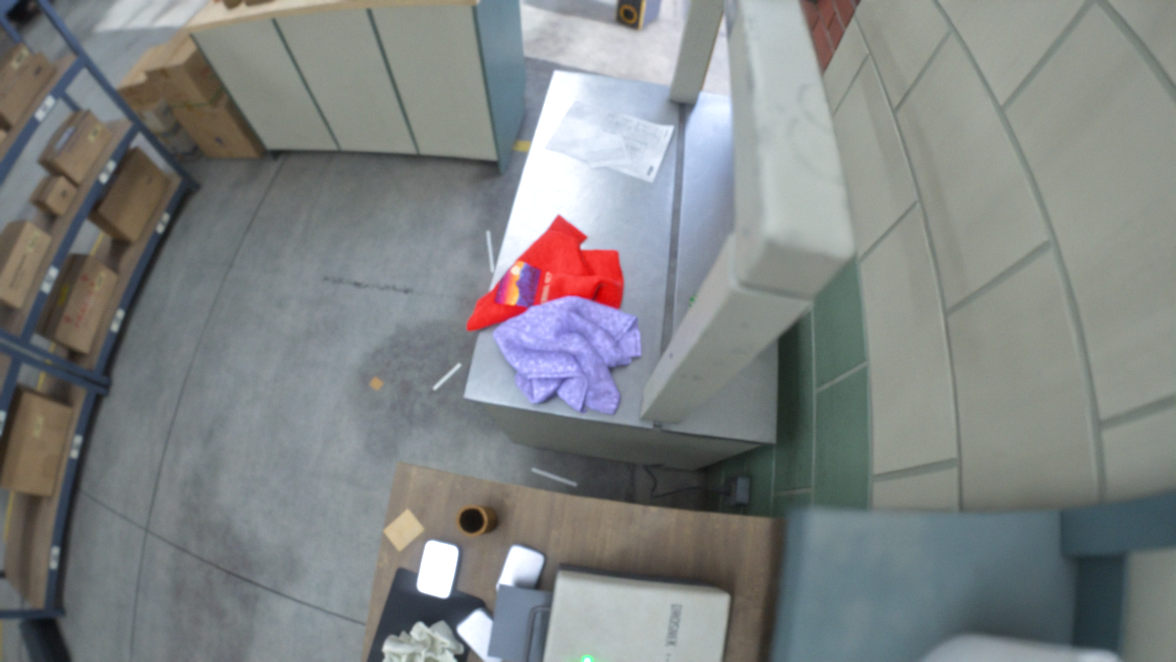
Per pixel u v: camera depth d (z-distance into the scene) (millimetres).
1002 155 425
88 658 1111
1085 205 301
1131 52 211
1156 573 169
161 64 1481
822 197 319
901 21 636
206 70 1620
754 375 939
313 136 1940
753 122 359
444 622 686
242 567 1403
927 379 557
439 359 1758
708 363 552
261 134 1931
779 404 1094
